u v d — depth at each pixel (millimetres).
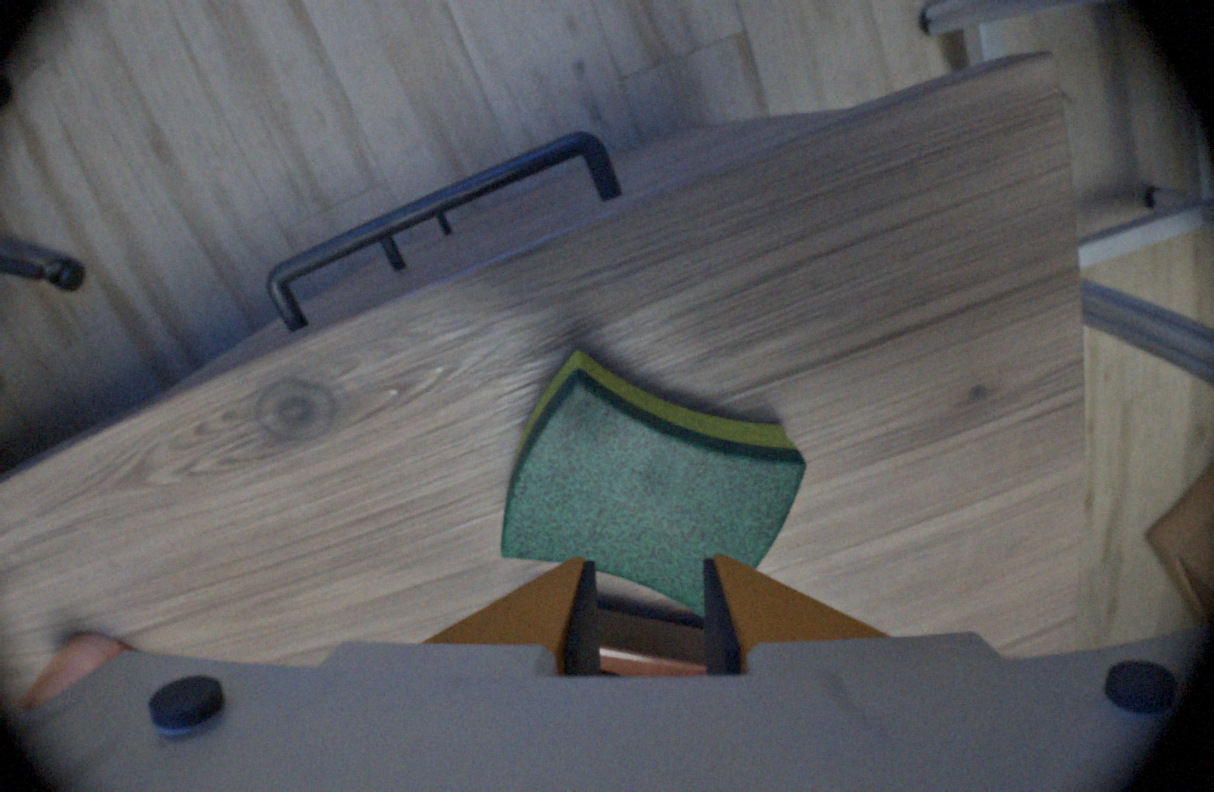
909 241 180
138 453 207
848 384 200
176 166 847
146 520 219
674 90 823
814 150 169
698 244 180
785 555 229
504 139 847
